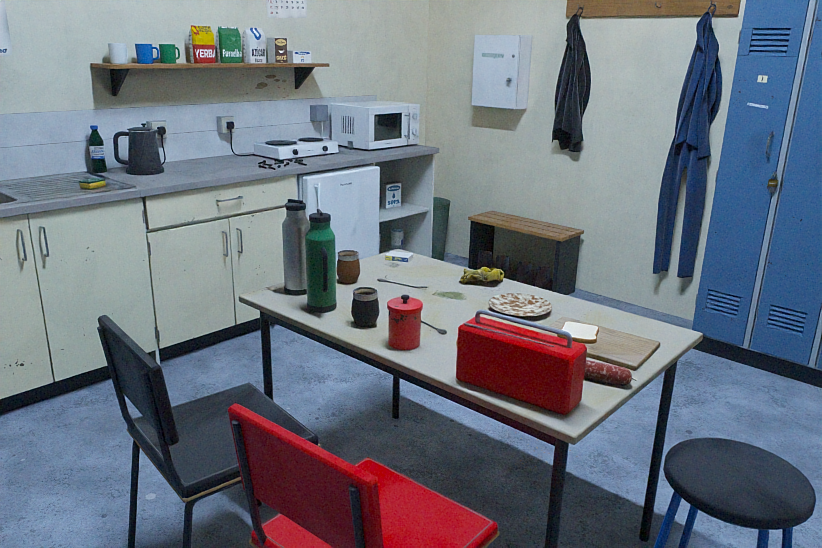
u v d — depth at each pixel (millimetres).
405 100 4971
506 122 4680
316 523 1327
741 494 1481
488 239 4834
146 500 2383
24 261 2764
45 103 3217
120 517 2296
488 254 4666
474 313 2131
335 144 4094
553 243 4632
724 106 3693
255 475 1422
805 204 3115
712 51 3591
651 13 3831
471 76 4798
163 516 2305
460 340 1659
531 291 2334
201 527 2257
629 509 2390
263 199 3553
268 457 1358
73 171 3372
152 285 3207
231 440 1892
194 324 3422
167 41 3577
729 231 3373
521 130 4611
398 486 1710
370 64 4644
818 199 3075
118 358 1782
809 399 3176
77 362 3024
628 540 2239
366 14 4517
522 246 4814
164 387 1589
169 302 3290
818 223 3096
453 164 5084
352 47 4495
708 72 3594
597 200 4335
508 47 4366
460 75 4861
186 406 2062
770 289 3300
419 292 2302
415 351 1858
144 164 3334
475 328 1637
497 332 1602
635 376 1742
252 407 2065
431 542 1520
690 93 3661
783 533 1626
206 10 3695
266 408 2061
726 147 3297
